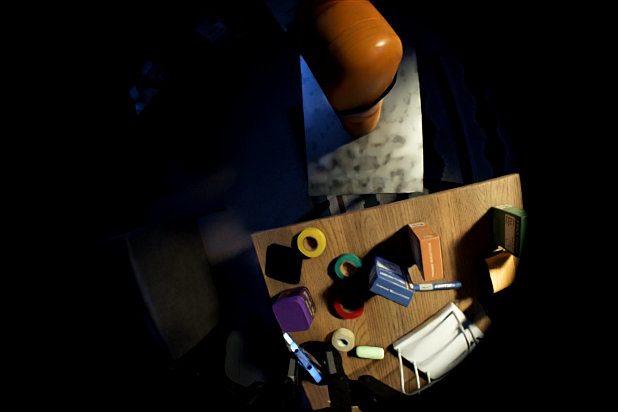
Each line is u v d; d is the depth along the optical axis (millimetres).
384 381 449
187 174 1505
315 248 435
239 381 1038
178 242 999
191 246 1074
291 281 473
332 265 443
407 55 403
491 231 333
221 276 1557
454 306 358
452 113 914
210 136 1382
